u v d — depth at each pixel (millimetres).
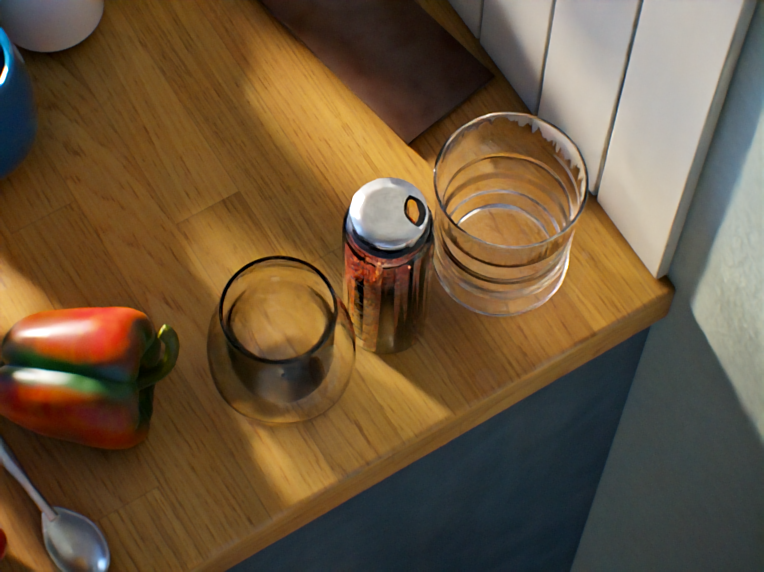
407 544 1329
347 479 1111
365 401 1129
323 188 1189
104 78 1223
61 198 1187
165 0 1248
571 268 1166
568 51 1110
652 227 1125
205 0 1248
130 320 1077
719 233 1073
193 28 1239
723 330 1134
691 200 1080
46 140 1204
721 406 1194
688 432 1267
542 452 1327
